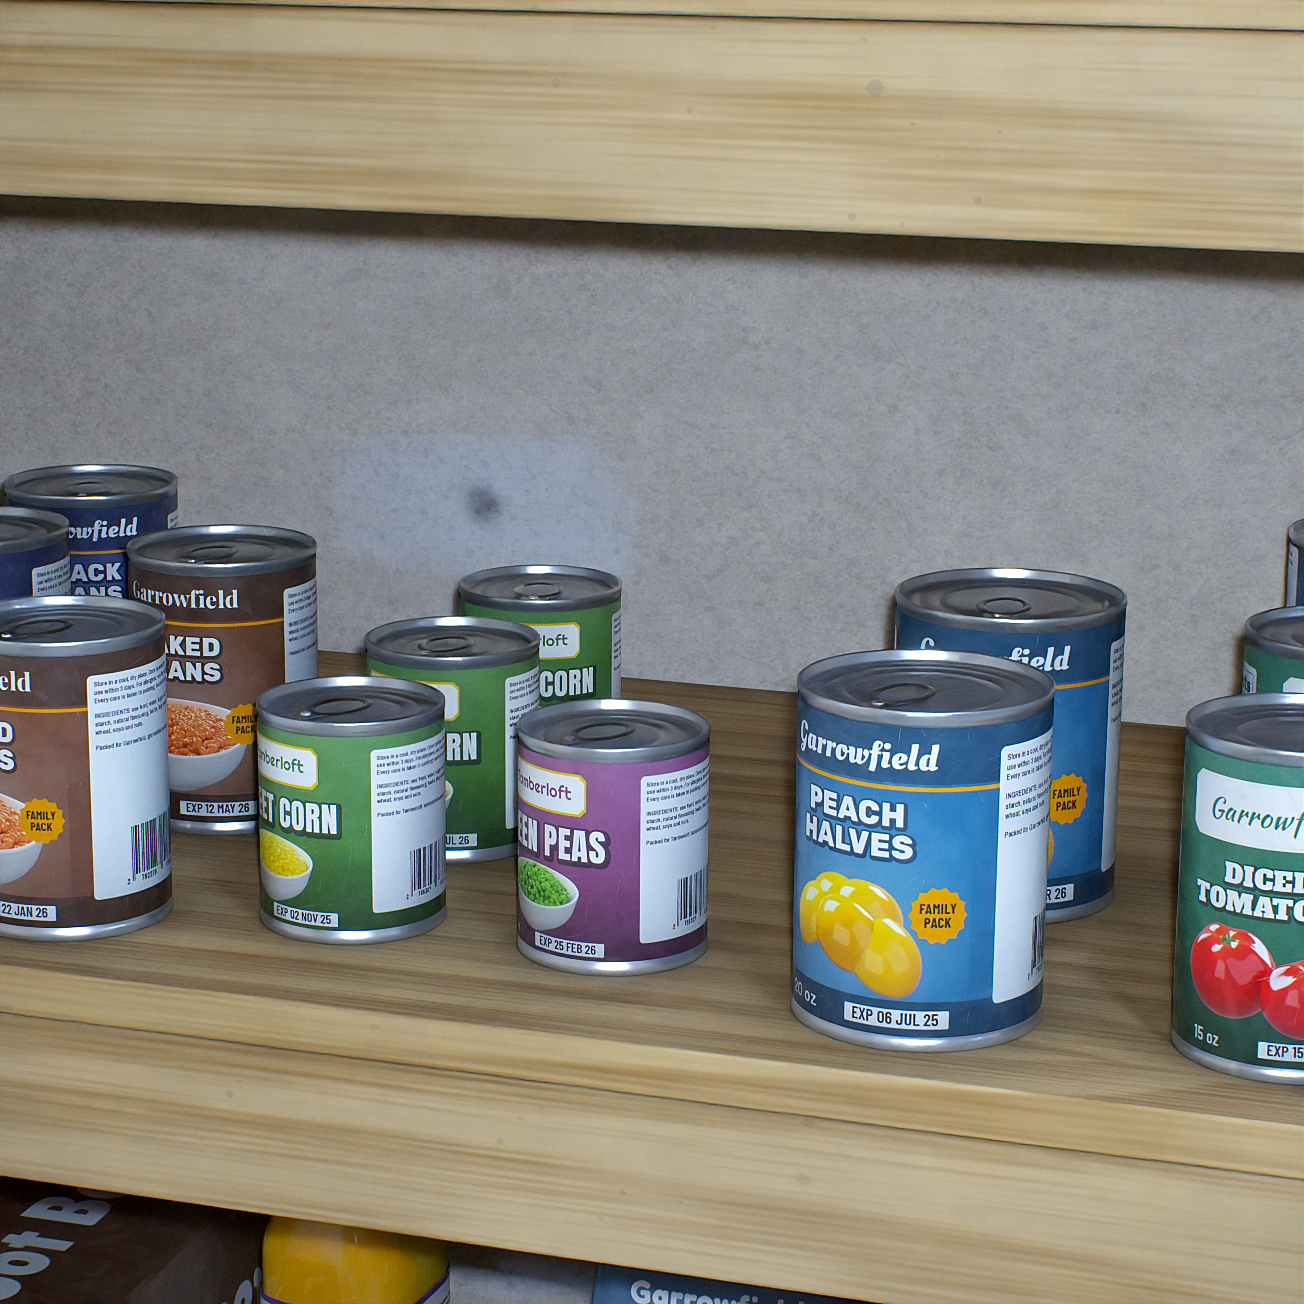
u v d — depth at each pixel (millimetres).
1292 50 941
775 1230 1079
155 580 1278
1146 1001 1118
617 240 1509
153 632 1168
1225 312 1430
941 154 980
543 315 1528
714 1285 1392
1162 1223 1037
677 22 996
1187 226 962
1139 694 1481
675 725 1165
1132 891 1235
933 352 1474
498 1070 1093
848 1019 1076
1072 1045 1077
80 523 1397
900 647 1203
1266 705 1088
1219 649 1465
